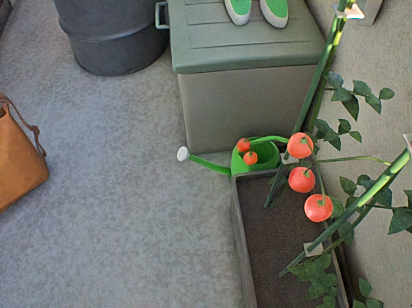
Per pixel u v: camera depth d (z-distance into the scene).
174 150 1.193
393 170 0.287
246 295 0.859
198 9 0.898
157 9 0.924
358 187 0.796
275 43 0.821
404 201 0.604
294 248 0.818
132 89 1.348
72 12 1.113
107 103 1.311
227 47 0.812
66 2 1.079
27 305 0.904
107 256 0.993
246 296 0.861
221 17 0.875
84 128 1.247
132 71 1.390
